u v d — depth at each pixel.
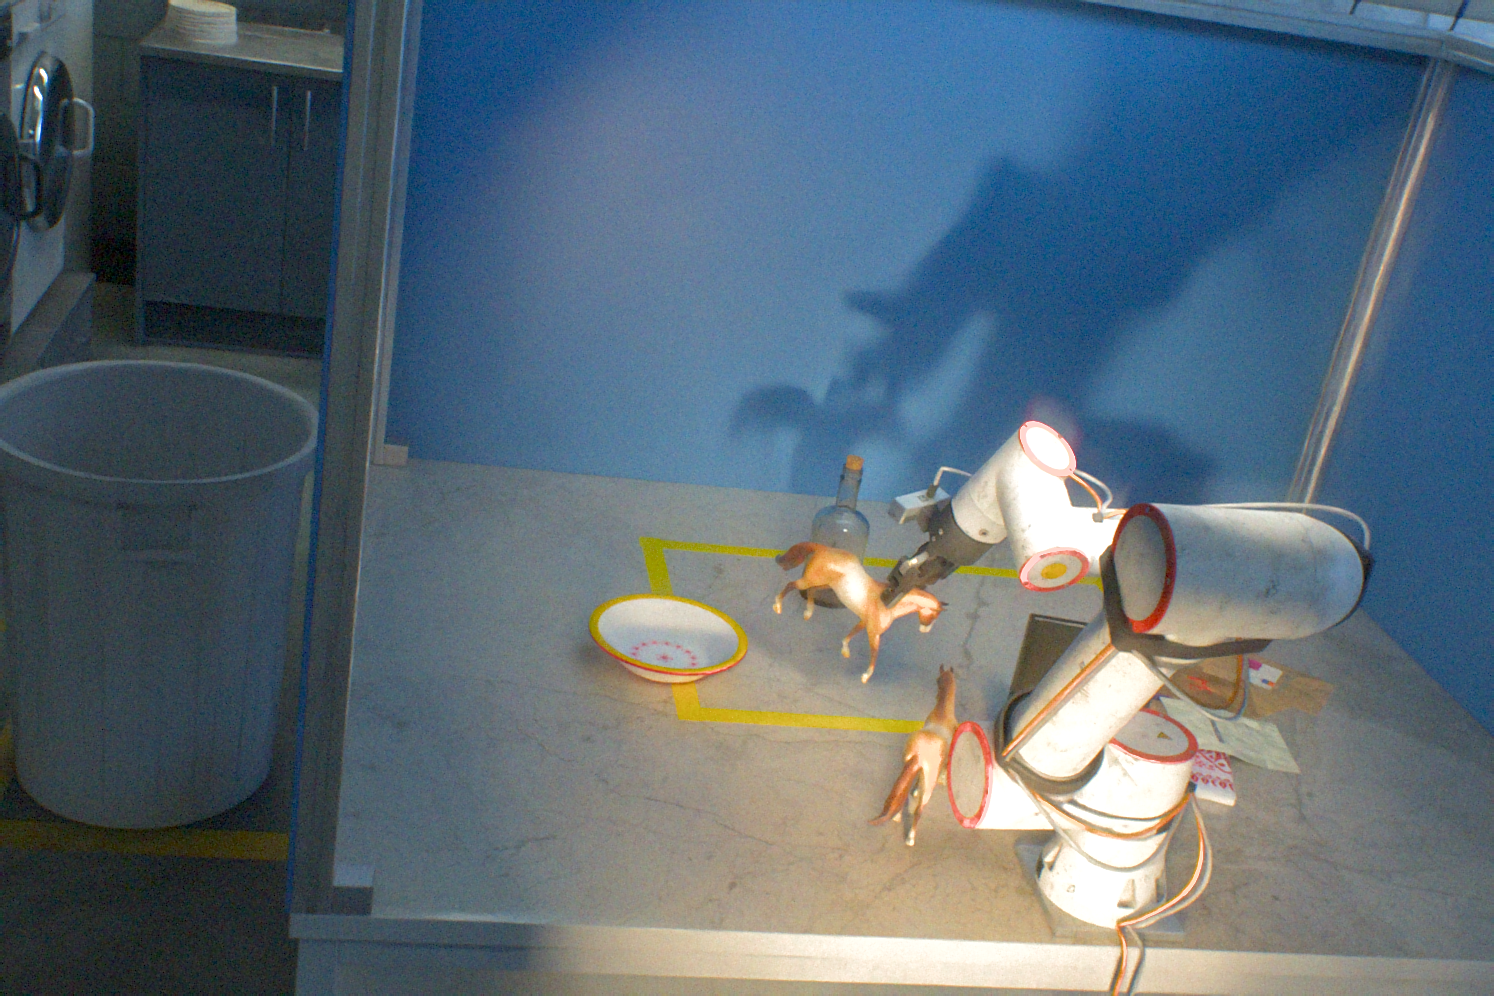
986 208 2.727
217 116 4.770
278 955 2.678
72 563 2.679
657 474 2.842
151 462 3.122
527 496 2.702
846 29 2.574
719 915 1.785
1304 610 1.466
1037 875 1.918
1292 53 2.691
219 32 4.812
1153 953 1.861
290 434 3.021
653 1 2.515
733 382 2.792
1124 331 2.854
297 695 3.391
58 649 2.759
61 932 2.645
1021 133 2.682
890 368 2.821
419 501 2.618
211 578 2.742
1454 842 2.174
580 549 2.554
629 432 2.803
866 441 2.872
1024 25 2.610
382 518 2.541
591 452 2.808
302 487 2.894
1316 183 2.791
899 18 2.578
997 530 1.968
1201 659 1.524
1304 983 1.926
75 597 2.705
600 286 2.690
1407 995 1.957
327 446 1.474
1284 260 2.841
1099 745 1.681
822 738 2.156
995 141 2.682
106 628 2.724
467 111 2.544
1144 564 1.471
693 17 2.534
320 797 1.634
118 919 2.694
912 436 2.881
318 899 1.673
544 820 1.892
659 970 1.785
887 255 2.737
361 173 1.380
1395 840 2.155
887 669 2.358
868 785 2.070
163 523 2.654
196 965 2.626
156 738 2.833
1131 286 2.821
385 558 2.421
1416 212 2.781
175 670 2.788
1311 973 1.907
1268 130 2.739
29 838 2.843
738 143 2.624
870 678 2.326
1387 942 1.941
